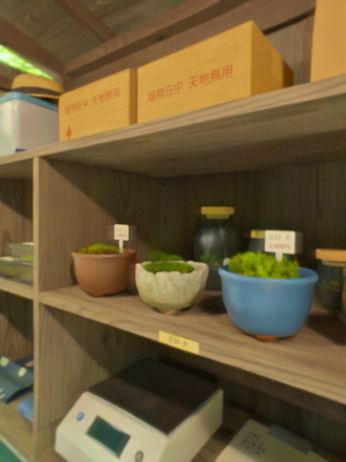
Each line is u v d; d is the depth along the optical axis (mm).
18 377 1015
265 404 887
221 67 592
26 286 779
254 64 563
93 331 849
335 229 767
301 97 356
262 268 451
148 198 1014
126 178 931
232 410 890
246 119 424
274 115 406
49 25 1241
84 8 1115
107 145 590
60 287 762
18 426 825
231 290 455
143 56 1103
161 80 689
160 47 1055
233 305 455
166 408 720
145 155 679
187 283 542
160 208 1067
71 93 887
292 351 418
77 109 871
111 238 890
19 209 1190
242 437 776
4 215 1145
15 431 809
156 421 673
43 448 744
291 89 363
